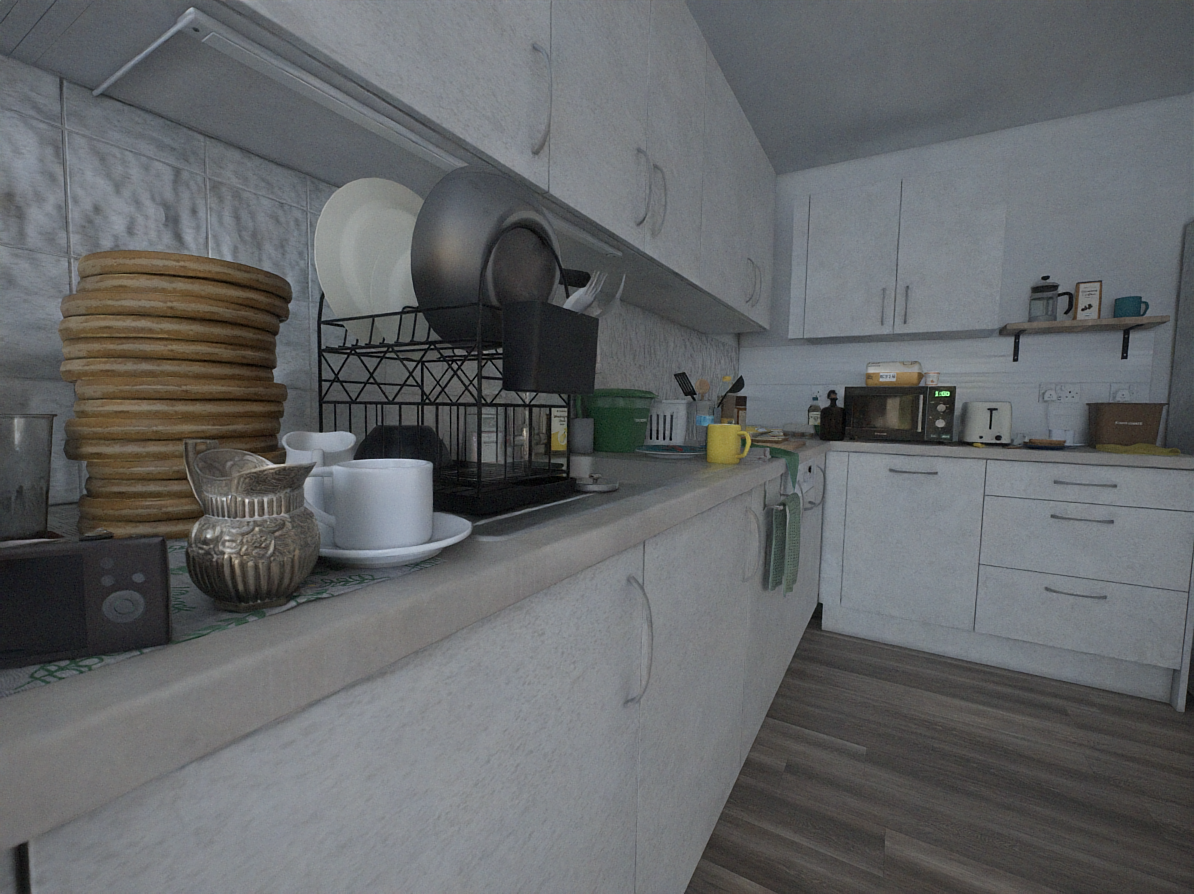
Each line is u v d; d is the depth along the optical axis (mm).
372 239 777
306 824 318
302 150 788
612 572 647
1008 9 1746
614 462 1358
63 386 633
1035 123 2424
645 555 730
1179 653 1848
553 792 557
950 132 2519
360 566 410
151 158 695
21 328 600
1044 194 2421
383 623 335
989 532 2112
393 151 787
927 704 1879
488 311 690
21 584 245
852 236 2554
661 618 793
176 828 259
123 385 464
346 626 313
